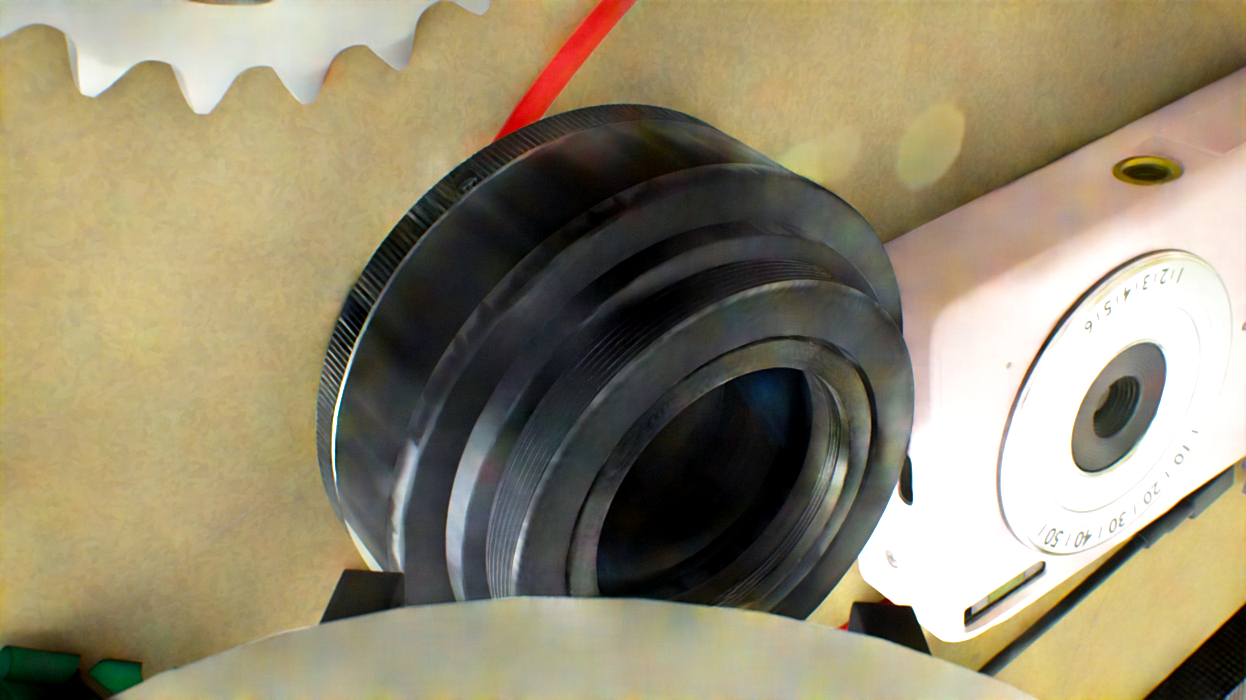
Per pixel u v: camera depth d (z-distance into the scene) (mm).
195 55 109
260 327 131
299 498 144
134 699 59
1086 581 261
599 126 133
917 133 173
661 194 120
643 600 62
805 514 146
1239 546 304
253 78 119
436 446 119
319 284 133
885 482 147
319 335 136
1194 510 267
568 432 115
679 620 59
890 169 174
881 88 165
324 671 55
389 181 132
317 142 125
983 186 187
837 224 136
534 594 122
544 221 121
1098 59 188
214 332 129
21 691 130
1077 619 273
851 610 94
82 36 104
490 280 119
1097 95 192
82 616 135
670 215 122
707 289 120
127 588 137
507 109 136
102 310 121
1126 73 193
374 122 128
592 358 118
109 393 125
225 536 141
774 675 54
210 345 129
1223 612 318
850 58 160
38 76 108
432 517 123
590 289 120
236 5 110
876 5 158
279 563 147
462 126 133
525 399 118
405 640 57
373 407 125
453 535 123
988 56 174
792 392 144
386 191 132
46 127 111
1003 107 181
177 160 118
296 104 122
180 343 127
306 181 126
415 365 121
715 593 145
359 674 54
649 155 127
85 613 135
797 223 132
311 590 151
